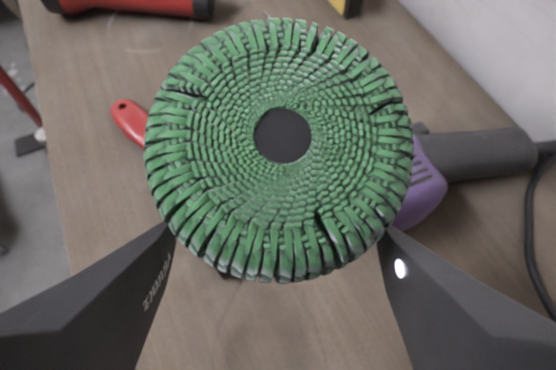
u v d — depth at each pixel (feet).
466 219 1.128
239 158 0.301
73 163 1.235
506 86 1.305
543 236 1.099
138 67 1.441
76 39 1.521
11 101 4.823
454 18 1.404
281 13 1.585
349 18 1.565
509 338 0.221
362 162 0.305
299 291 1.028
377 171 0.306
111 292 0.286
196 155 0.299
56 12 1.527
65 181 1.202
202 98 0.318
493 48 1.296
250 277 0.321
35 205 4.101
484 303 0.265
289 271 0.305
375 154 0.307
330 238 0.312
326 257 0.302
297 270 0.305
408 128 0.330
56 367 0.231
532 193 1.147
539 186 1.179
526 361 0.205
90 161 1.238
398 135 0.313
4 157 4.407
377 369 0.936
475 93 1.364
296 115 0.312
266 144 0.307
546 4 1.084
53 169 1.225
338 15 1.575
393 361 0.944
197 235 0.299
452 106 1.336
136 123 1.248
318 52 0.317
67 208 1.156
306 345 0.963
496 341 0.228
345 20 1.560
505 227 1.114
